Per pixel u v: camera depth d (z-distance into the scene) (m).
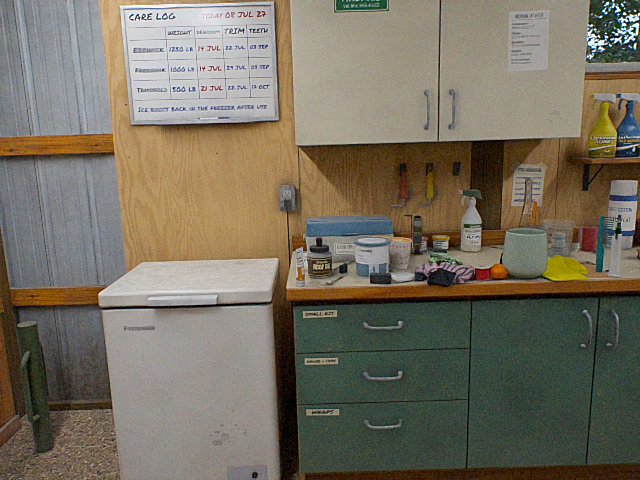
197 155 2.284
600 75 2.227
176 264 2.203
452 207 2.337
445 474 2.002
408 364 1.838
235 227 2.347
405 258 1.963
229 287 1.830
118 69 2.212
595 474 2.007
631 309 1.805
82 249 2.548
